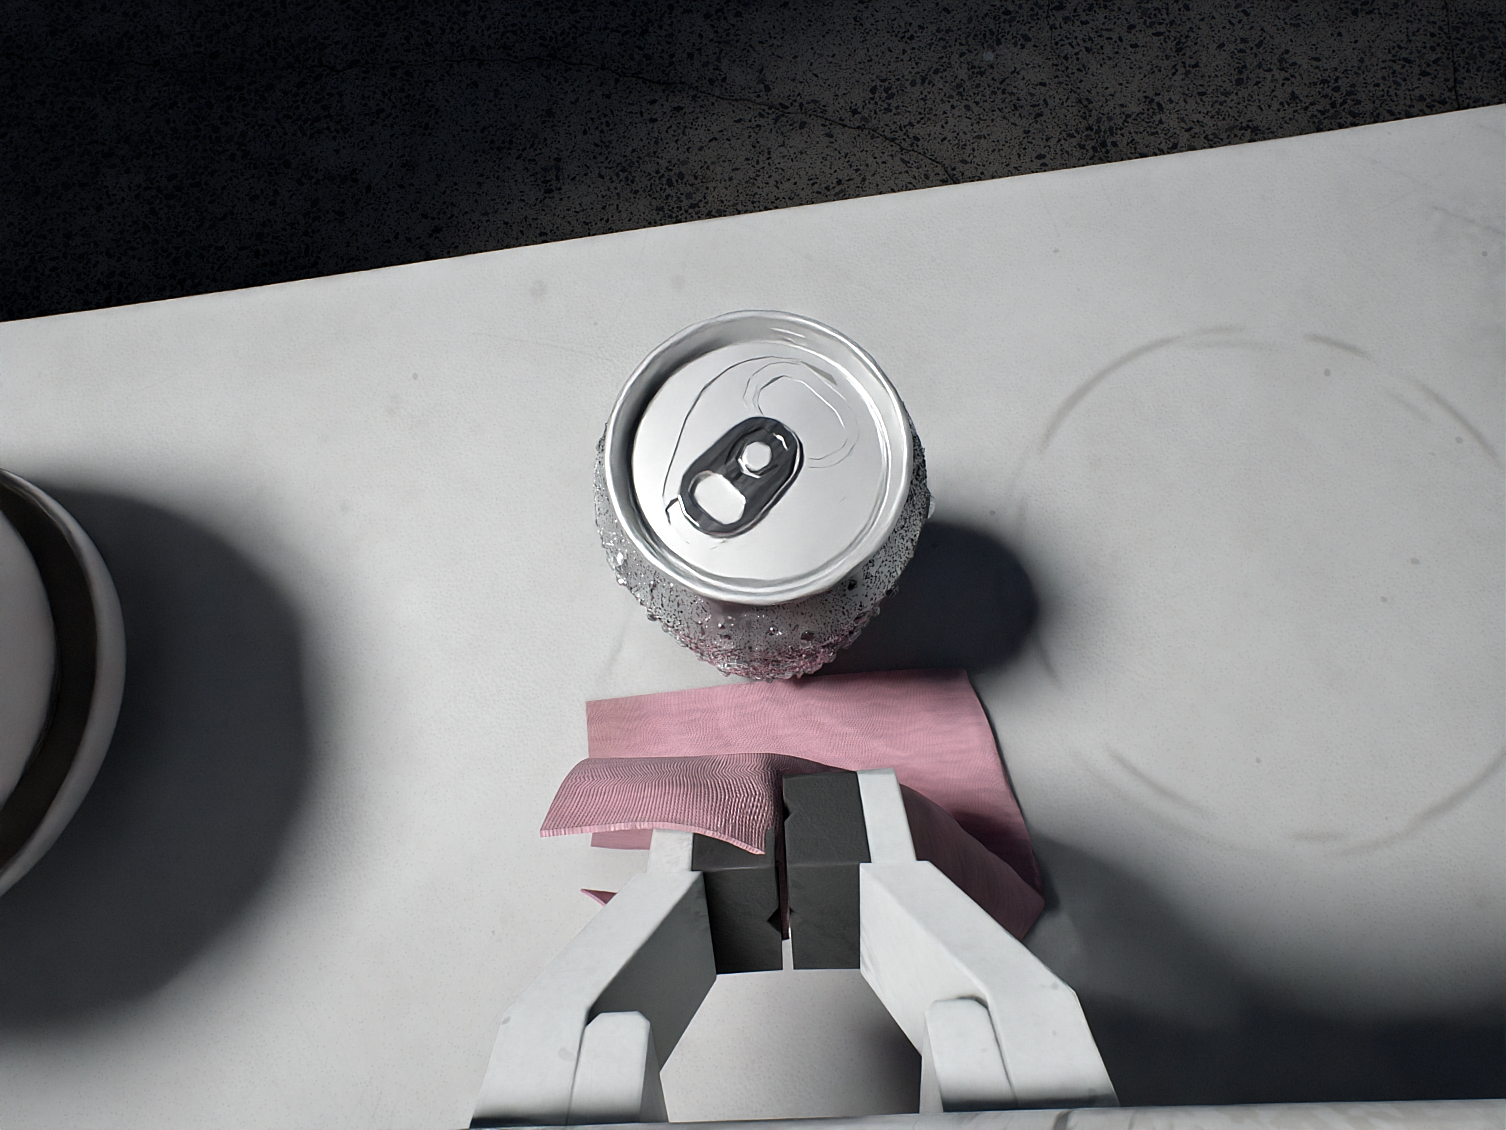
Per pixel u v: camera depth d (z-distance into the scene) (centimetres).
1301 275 27.4
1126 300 27.3
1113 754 24.0
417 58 120.0
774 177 113.6
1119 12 118.3
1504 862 23.1
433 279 28.3
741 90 117.1
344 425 27.1
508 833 24.0
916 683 24.2
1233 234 27.8
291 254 113.1
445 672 25.2
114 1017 23.2
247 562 26.1
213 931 23.6
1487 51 115.0
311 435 27.1
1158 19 117.9
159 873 24.0
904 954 8.1
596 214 113.1
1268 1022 22.3
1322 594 24.9
